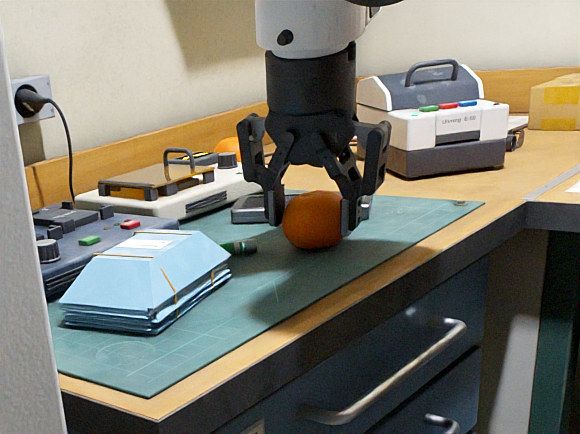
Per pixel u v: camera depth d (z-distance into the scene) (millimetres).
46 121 1080
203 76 1275
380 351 745
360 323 664
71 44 1080
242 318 642
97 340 637
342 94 676
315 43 641
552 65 1323
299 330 613
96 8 1096
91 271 660
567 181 915
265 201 787
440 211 854
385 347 750
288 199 916
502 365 986
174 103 1243
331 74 662
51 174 1070
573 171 950
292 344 598
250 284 714
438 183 981
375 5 542
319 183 1061
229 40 1299
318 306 654
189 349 598
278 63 670
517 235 916
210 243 704
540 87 1181
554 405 959
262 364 576
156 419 511
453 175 1009
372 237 799
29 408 402
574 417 1518
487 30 1371
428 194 938
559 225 852
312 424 686
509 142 1081
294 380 651
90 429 562
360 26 649
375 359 741
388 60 1509
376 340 734
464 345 883
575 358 946
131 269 641
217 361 580
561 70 1293
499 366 990
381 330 737
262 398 586
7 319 379
